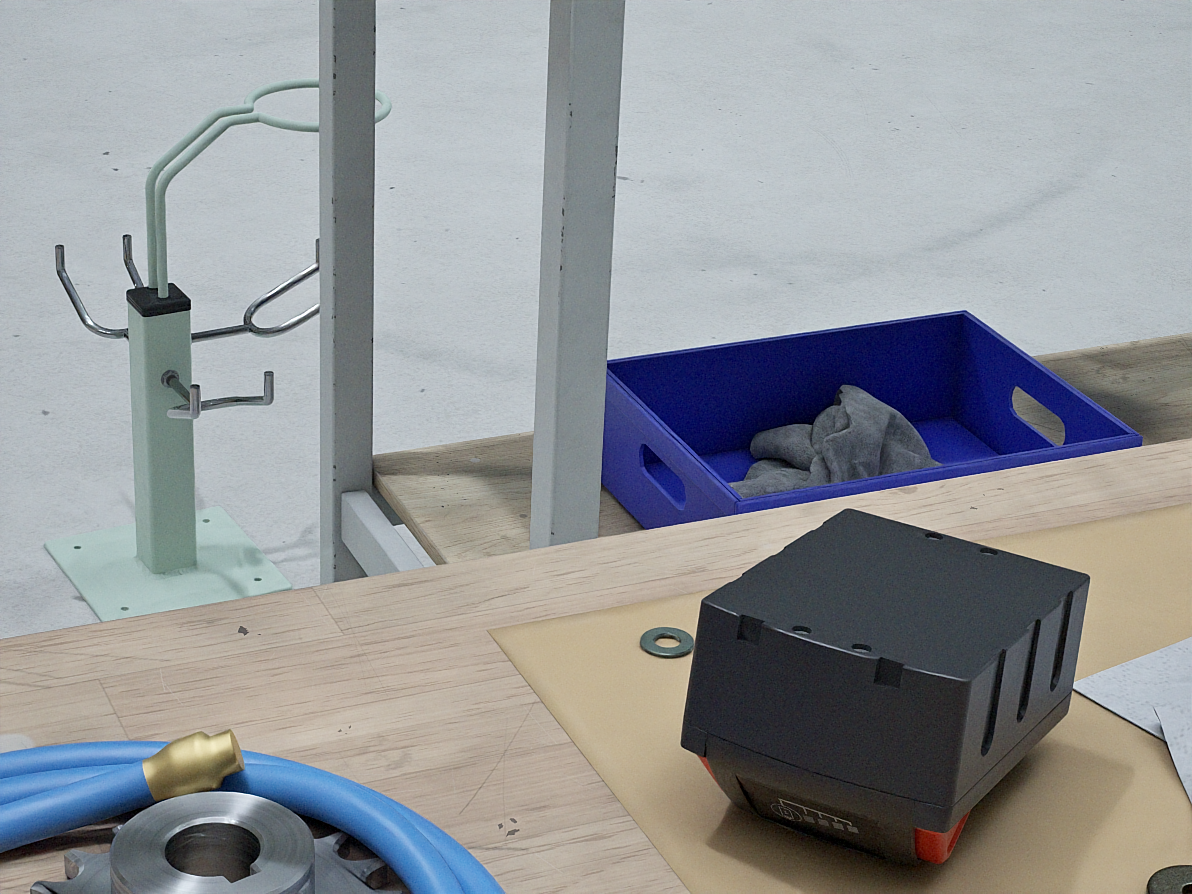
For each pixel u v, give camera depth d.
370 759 0.773
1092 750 0.795
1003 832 0.752
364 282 2.310
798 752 0.710
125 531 2.734
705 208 3.704
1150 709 0.816
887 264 3.539
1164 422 2.570
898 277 3.497
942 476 2.180
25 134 3.858
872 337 2.457
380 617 0.850
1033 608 0.742
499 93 4.133
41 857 0.721
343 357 2.333
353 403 2.358
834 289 3.448
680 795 0.763
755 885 0.724
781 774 0.714
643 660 0.832
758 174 3.843
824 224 3.667
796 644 0.703
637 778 0.770
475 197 3.702
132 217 3.571
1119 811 0.765
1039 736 0.762
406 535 2.766
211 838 0.690
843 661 0.697
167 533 2.632
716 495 2.138
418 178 3.763
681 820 0.751
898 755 0.697
